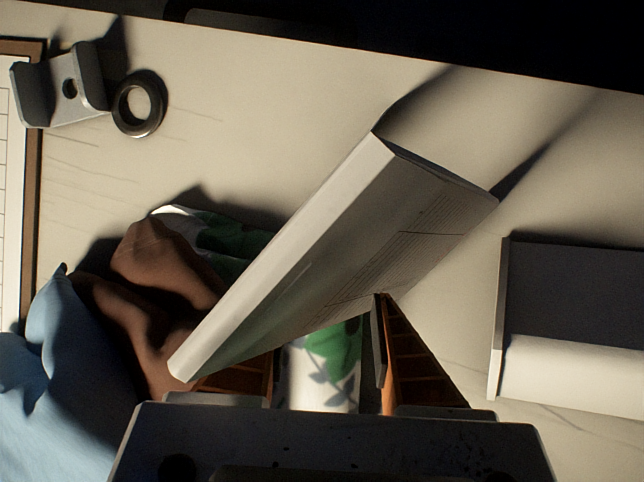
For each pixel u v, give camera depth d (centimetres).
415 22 106.7
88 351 25.3
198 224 27.0
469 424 9.6
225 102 26.2
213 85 26.3
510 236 22.3
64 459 28.0
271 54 25.0
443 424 9.6
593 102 20.6
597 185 20.9
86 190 29.9
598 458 22.1
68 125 29.8
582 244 21.3
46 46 29.7
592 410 21.5
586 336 18.2
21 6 30.0
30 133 30.5
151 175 28.2
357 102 23.9
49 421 23.0
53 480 30.3
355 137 24.1
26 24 30.0
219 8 36.1
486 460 9.0
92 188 29.8
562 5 97.1
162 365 22.3
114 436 24.6
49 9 29.3
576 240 21.4
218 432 9.1
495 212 22.3
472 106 22.2
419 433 9.4
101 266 30.2
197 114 26.8
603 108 20.5
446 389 13.3
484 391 23.4
